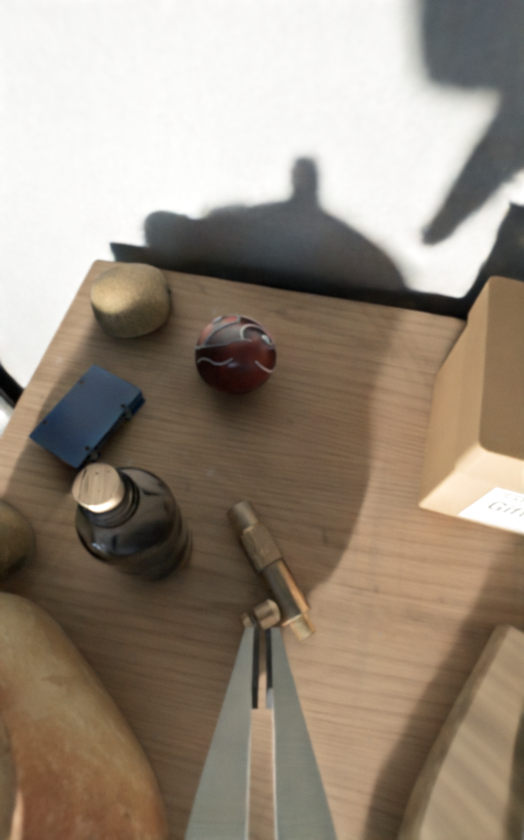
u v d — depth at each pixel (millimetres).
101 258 371
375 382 286
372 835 183
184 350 299
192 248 339
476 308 222
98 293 275
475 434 178
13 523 211
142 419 275
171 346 300
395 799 188
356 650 216
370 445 266
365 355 295
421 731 199
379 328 305
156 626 222
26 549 218
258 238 317
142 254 356
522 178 235
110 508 155
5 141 286
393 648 216
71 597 229
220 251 335
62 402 264
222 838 85
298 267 332
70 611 226
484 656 207
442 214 268
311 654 216
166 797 189
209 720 203
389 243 296
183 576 233
